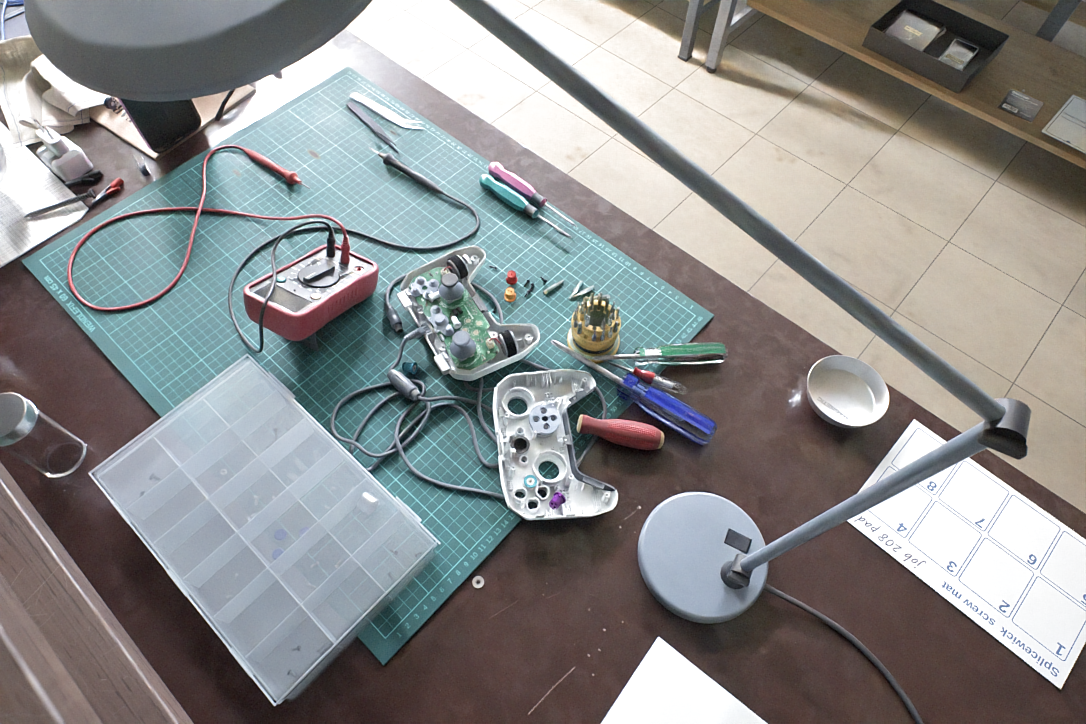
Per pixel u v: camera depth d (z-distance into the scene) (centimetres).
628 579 60.5
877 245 177.6
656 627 58.5
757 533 61.0
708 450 66.9
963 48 191.6
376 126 88.6
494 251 79.1
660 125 200.3
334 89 93.4
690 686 55.7
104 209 82.2
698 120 201.5
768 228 26.7
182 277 76.8
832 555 61.8
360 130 89.3
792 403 69.7
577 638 58.0
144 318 73.9
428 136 88.9
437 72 211.6
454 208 82.5
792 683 56.4
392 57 215.2
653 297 76.0
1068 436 150.2
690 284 77.3
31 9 28.3
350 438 66.9
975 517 63.6
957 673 56.9
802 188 187.8
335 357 71.6
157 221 81.0
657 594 58.4
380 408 68.6
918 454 66.8
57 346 72.3
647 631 58.3
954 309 167.4
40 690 15.4
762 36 222.5
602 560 61.4
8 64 94.7
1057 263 175.2
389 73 95.7
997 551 62.0
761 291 169.7
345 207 82.4
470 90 207.4
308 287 68.7
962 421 151.8
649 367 71.4
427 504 63.6
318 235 80.1
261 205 82.4
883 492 36.8
